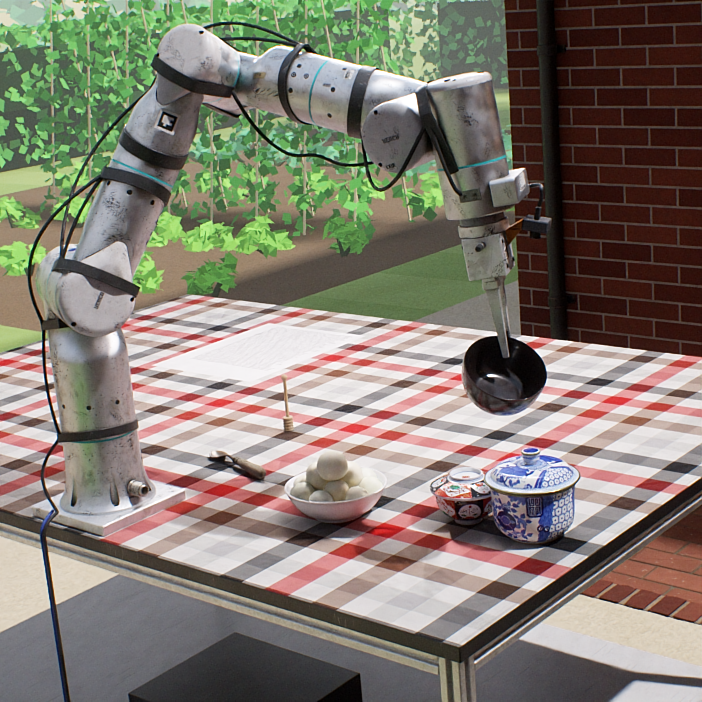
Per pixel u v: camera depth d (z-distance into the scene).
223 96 2.197
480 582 1.981
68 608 3.629
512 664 3.161
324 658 3.258
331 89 2.109
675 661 3.116
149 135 2.158
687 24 5.122
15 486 2.515
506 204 1.926
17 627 3.545
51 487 2.495
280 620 2.027
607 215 5.537
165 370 3.176
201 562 2.125
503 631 1.880
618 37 5.312
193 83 2.131
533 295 5.860
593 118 5.468
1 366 3.323
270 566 2.091
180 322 3.604
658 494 2.241
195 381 3.071
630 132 5.380
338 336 3.343
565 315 5.724
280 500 2.346
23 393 3.087
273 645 3.086
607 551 2.079
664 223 5.385
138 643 3.407
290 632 3.399
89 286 2.152
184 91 2.144
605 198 5.523
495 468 2.105
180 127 2.168
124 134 2.171
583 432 2.553
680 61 5.176
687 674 3.057
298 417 2.769
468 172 1.926
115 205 2.162
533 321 5.893
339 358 3.158
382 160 1.987
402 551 2.106
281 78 2.139
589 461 2.408
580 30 5.408
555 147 5.535
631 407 2.667
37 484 2.516
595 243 5.604
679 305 5.432
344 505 2.183
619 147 5.427
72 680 3.252
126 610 3.590
